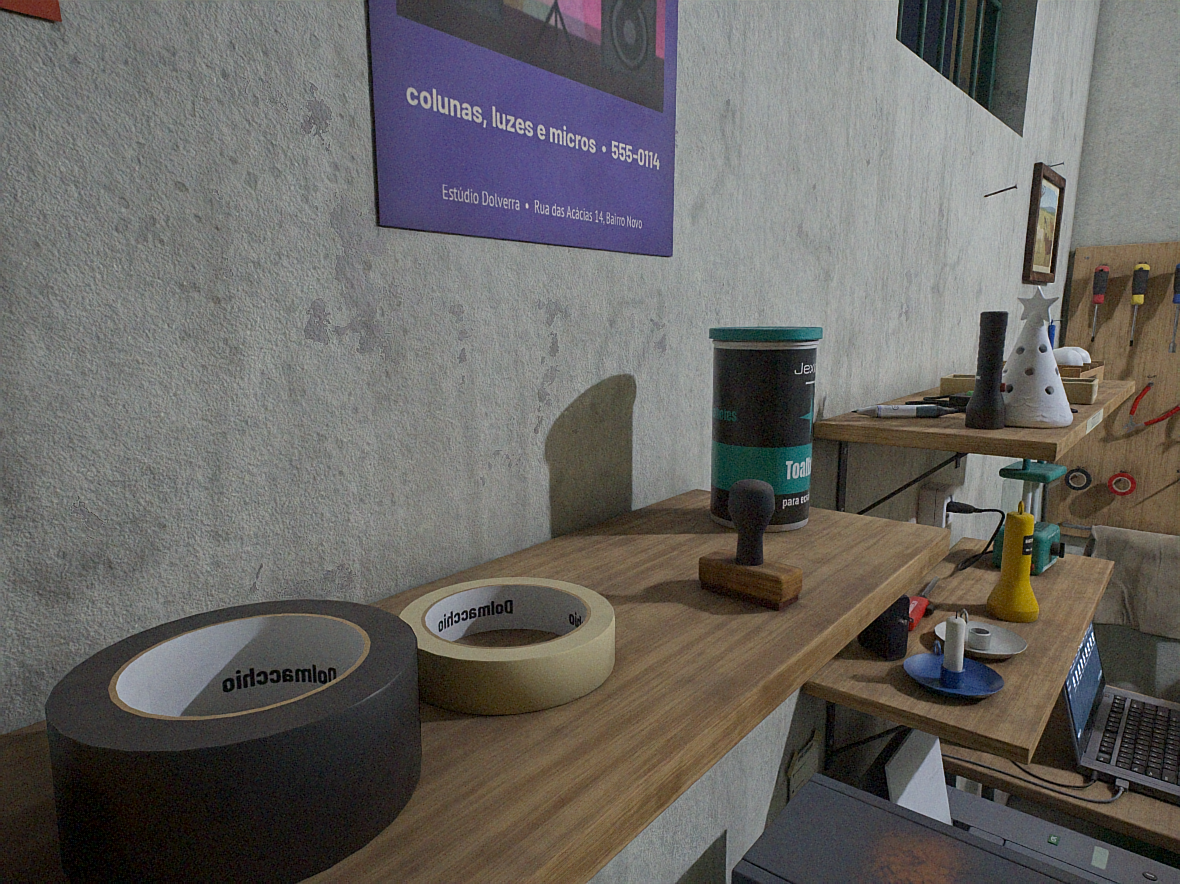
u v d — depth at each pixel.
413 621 0.360
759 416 0.568
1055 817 2.311
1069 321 2.242
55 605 0.330
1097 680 1.482
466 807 0.265
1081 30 1.974
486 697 0.321
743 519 0.439
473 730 0.312
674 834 0.773
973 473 1.624
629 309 0.624
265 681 0.309
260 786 0.222
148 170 0.340
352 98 0.412
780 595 0.428
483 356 0.504
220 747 0.216
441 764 0.289
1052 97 1.807
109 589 0.345
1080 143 2.163
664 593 0.459
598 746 0.300
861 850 0.728
